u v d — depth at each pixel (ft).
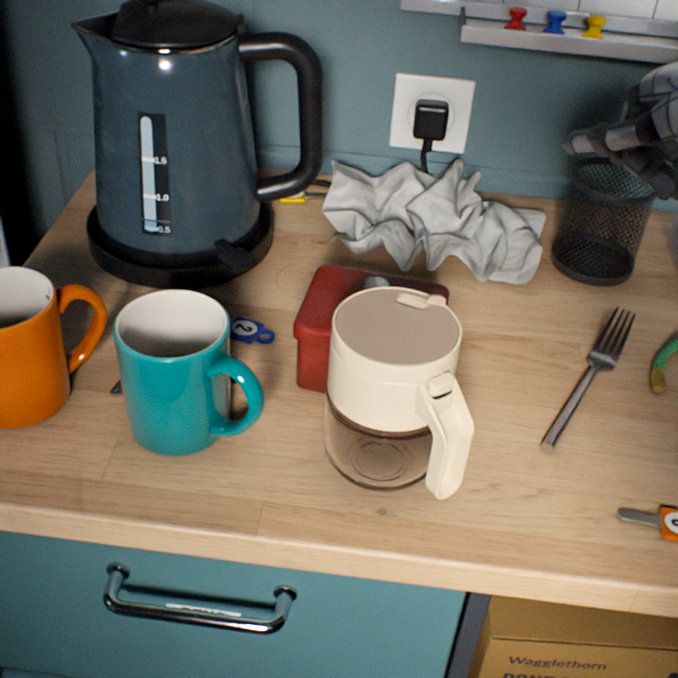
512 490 1.974
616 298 2.614
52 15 2.901
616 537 1.882
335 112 3.008
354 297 1.828
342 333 1.729
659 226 2.981
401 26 2.790
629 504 1.959
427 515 1.902
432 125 2.878
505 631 3.159
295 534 1.840
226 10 2.360
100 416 2.089
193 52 2.184
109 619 2.265
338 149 3.097
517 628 3.172
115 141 2.336
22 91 3.093
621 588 1.790
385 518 1.888
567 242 2.839
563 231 2.799
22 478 1.920
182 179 2.355
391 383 1.683
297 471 1.983
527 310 2.537
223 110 2.319
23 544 2.096
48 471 1.941
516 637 3.143
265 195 2.632
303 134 2.527
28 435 2.025
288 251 2.717
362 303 1.813
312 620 2.157
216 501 1.900
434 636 2.140
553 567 1.809
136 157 2.326
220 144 2.358
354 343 1.705
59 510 1.857
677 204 3.076
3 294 2.062
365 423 1.769
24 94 3.100
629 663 3.221
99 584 2.167
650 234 2.933
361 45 2.846
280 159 3.148
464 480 1.990
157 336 2.046
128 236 2.475
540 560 1.821
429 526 1.878
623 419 2.185
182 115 2.259
